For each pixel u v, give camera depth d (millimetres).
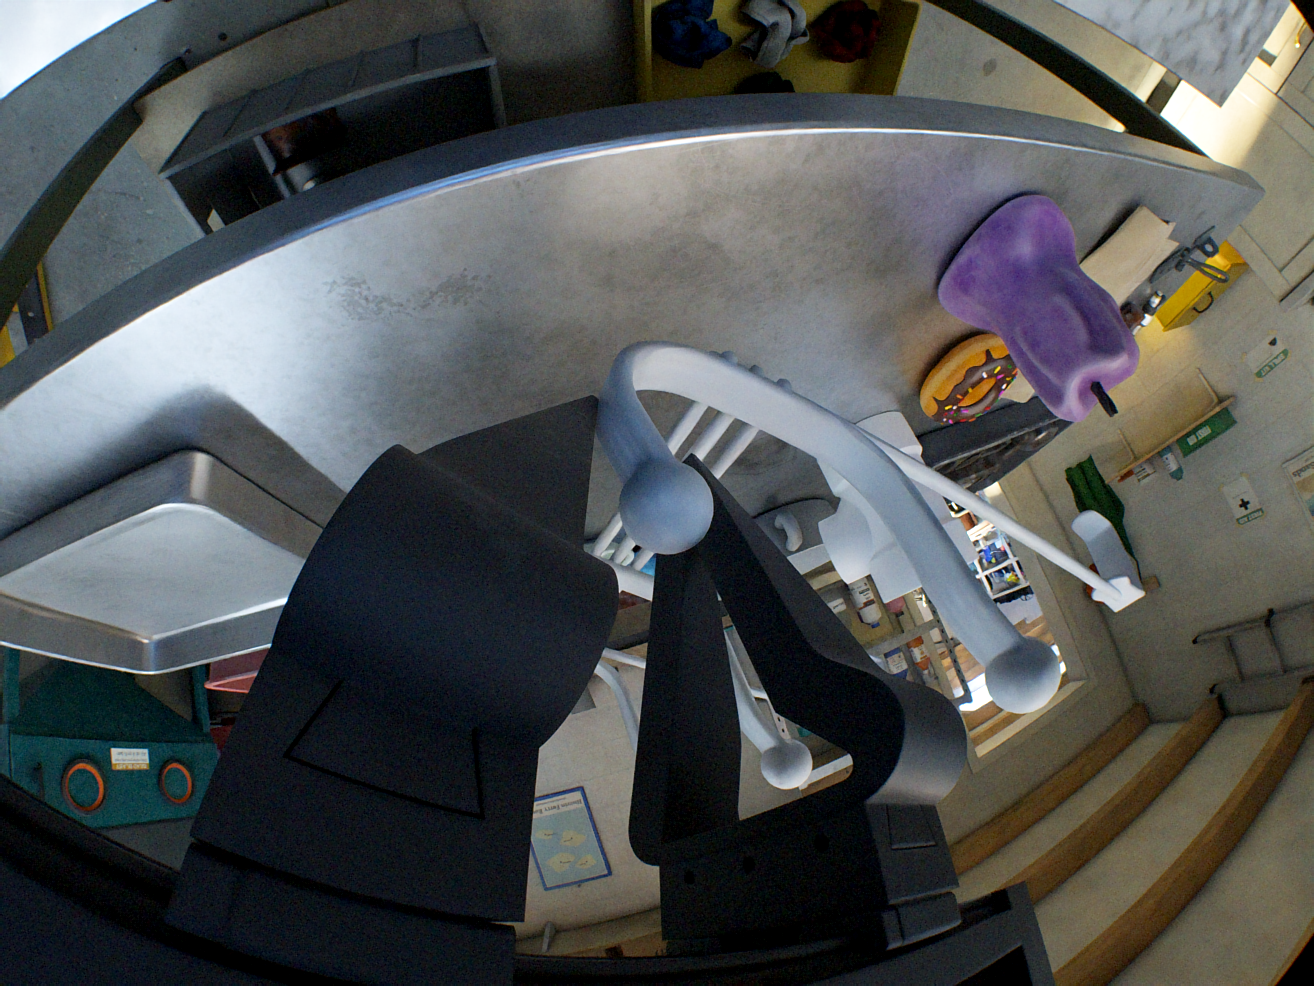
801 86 704
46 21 57
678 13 530
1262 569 1241
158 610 312
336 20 418
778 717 1837
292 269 141
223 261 129
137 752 1039
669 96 681
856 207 196
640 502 78
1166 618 1827
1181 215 247
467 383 230
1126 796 1349
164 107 395
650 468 81
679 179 164
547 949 1577
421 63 418
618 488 397
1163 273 329
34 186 445
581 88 634
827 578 2077
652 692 85
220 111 426
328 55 455
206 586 307
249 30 475
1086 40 766
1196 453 1548
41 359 119
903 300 274
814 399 362
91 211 562
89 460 162
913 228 217
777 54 590
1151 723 1916
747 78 675
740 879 53
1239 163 718
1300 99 420
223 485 199
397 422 236
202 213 442
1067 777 1869
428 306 181
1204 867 741
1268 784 798
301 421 208
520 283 187
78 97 387
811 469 508
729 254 206
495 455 54
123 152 518
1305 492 998
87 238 597
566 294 200
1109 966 678
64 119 398
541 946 1624
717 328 252
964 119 168
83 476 168
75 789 749
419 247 155
